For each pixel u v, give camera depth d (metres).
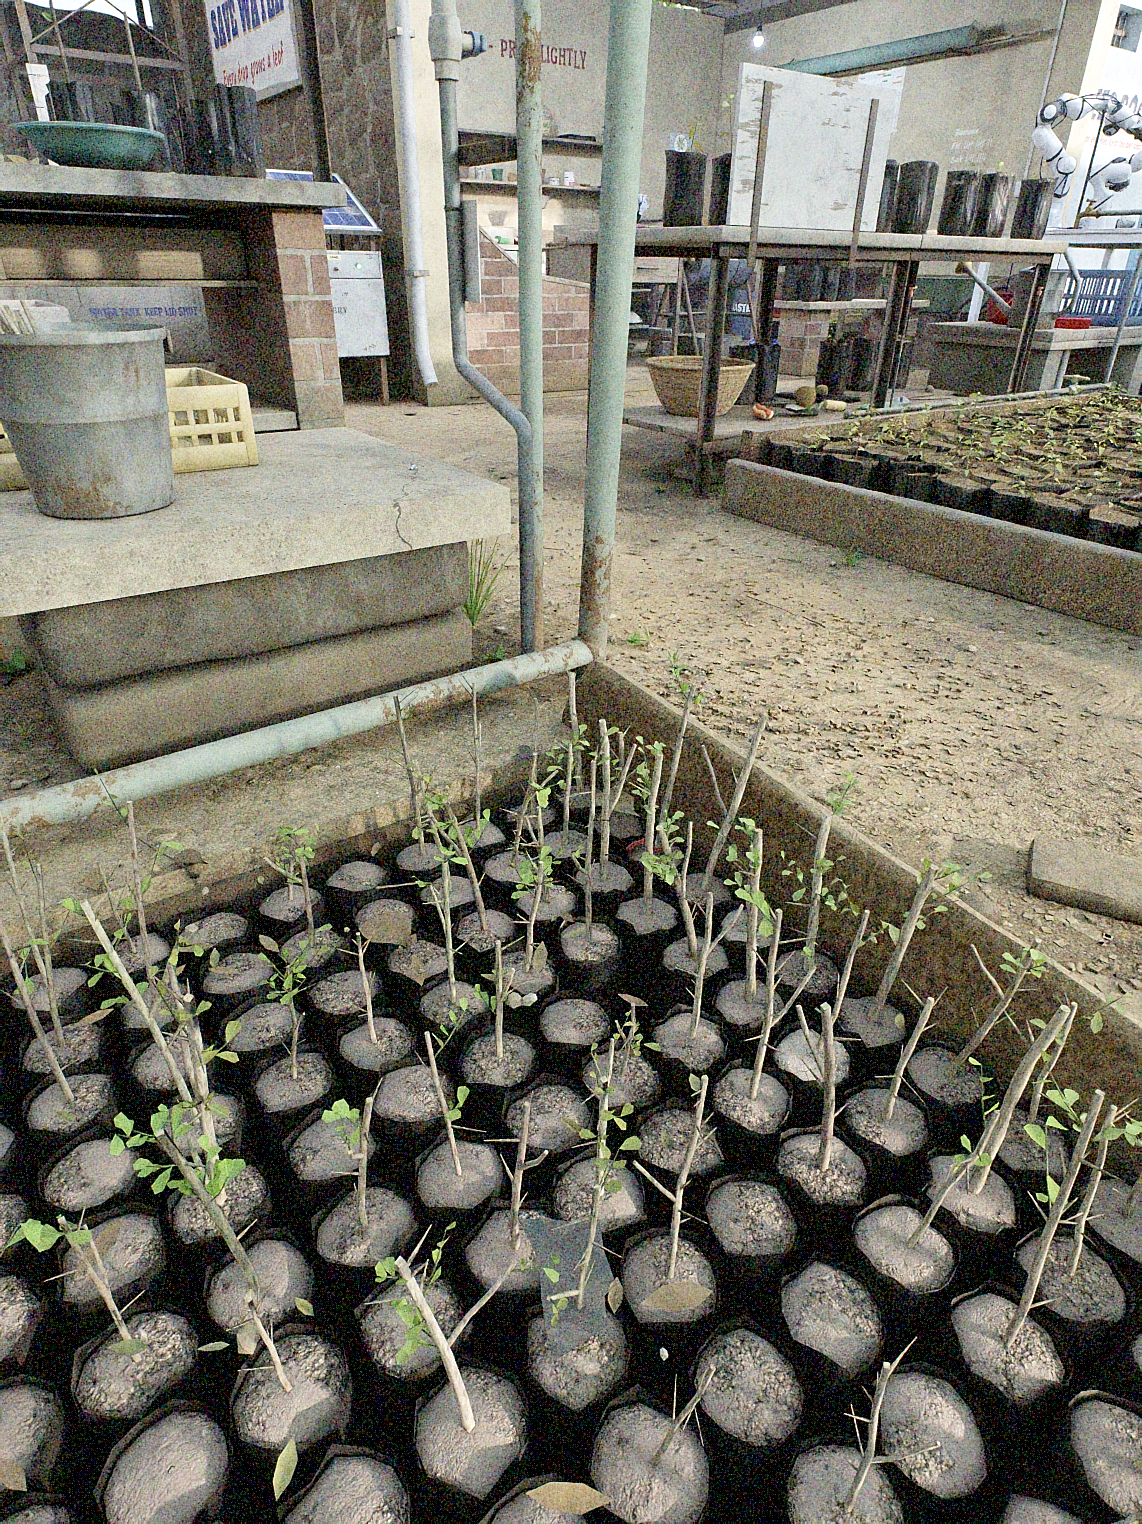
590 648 1.558
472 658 1.681
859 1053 0.939
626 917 1.105
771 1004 0.797
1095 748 1.380
